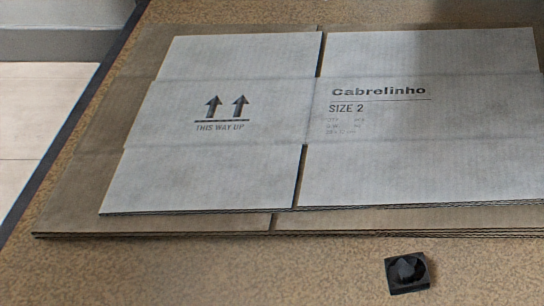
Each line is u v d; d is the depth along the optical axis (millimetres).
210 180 829
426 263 782
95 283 757
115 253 786
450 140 883
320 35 1032
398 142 879
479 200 813
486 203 817
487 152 868
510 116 915
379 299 749
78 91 1281
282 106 922
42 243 794
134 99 942
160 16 1109
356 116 911
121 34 1106
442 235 804
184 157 855
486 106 928
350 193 818
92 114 946
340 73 973
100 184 833
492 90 952
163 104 922
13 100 1262
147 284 758
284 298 748
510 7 1140
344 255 788
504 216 808
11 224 836
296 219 800
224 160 852
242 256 785
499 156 863
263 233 793
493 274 773
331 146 872
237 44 1016
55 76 1310
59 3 1274
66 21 1297
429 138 885
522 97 942
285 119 905
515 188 826
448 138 886
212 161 851
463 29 1049
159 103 923
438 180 834
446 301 748
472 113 918
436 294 754
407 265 767
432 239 806
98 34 1300
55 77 1308
